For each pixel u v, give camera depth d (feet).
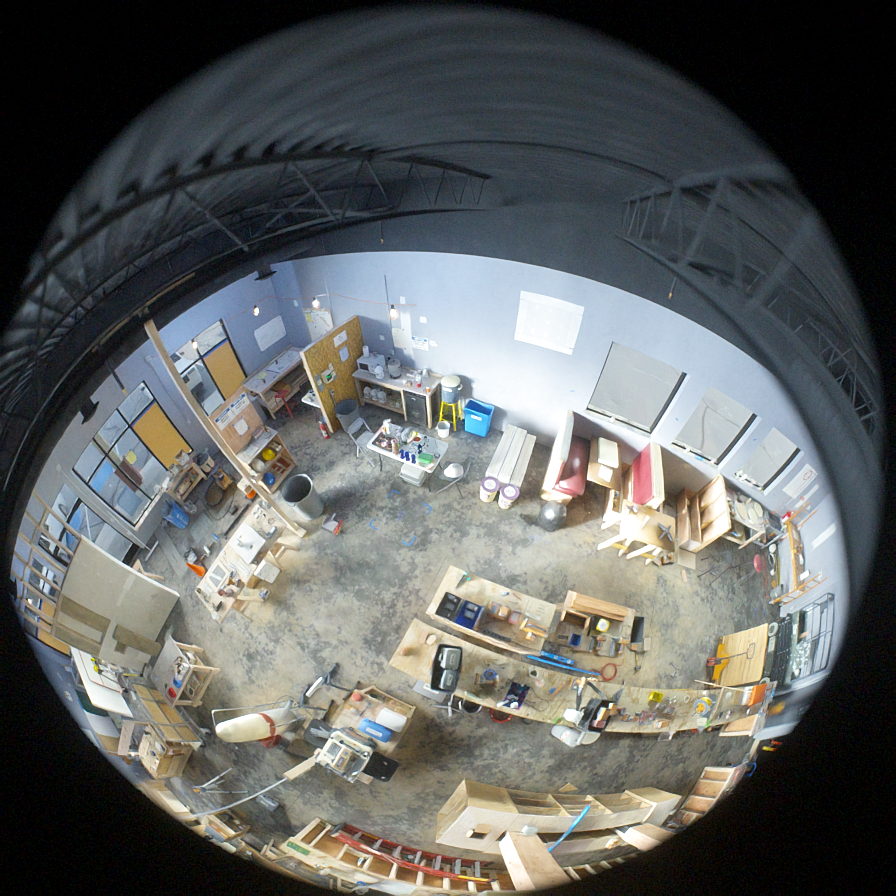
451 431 18.695
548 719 5.926
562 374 13.507
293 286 16.753
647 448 13.237
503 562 12.972
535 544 13.477
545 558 12.944
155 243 1.354
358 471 16.758
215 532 13.735
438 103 1.286
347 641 10.503
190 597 10.741
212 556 12.679
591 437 14.949
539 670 7.227
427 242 11.271
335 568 12.859
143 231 1.767
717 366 8.230
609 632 8.187
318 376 15.533
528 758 6.418
